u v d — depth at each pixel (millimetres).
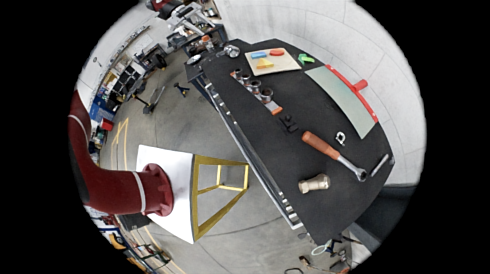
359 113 219
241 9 452
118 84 2562
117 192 88
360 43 122
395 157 155
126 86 2111
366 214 212
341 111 248
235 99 322
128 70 2505
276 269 560
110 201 56
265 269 594
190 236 186
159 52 3003
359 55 172
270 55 346
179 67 2331
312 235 159
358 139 213
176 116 1673
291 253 691
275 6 258
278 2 212
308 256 583
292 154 245
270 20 411
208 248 883
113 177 99
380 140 184
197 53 893
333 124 244
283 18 326
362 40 101
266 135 271
